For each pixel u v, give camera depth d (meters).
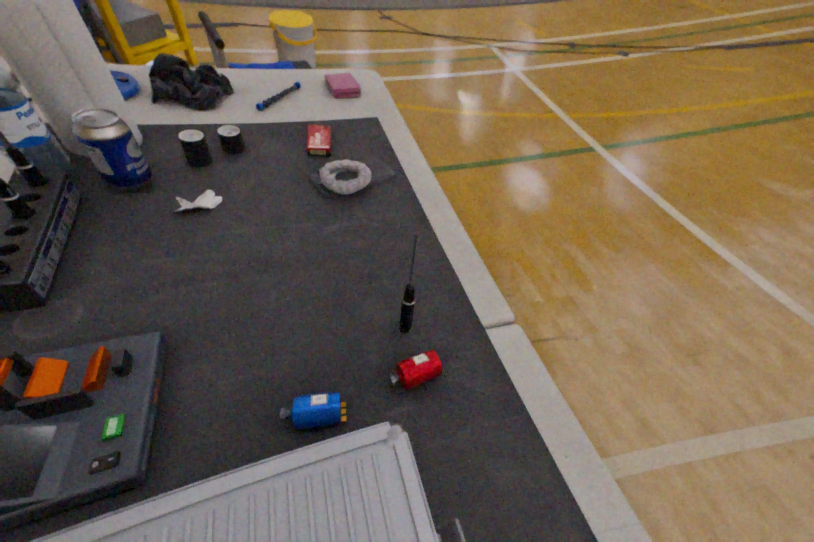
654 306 1.656
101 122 0.685
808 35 3.618
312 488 0.314
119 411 0.467
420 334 0.589
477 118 2.627
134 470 0.431
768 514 1.205
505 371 0.559
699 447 1.299
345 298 0.625
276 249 0.686
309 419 0.469
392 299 0.630
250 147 0.881
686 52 3.420
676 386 1.428
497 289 0.665
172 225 0.706
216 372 0.532
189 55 2.521
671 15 3.969
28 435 0.434
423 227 0.751
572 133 2.556
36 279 0.576
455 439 0.493
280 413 0.476
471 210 1.999
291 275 0.649
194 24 3.153
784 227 2.028
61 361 0.495
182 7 3.344
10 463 0.416
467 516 0.444
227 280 0.634
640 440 1.294
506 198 2.082
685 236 1.954
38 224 0.618
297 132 0.938
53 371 0.485
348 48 3.196
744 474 1.264
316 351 0.559
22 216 0.624
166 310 0.591
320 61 3.004
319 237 0.713
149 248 0.667
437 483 0.461
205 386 0.519
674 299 1.689
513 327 0.615
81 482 0.423
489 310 0.634
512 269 1.742
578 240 1.895
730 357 1.524
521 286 1.679
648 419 1.341
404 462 0.328
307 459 0.326
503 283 1.683
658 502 1.189
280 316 0.595
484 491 0.460
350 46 3.223
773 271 1.830
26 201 0.661
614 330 1.562
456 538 0.322
